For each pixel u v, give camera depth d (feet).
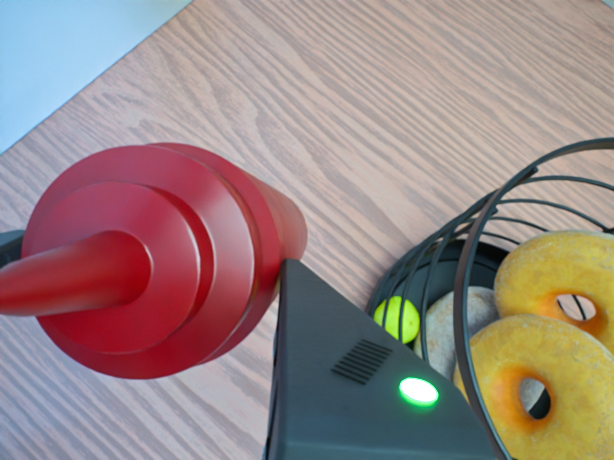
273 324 1.017
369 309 0.984
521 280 0.828
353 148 1.165
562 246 0.774
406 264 0.850
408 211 1.131
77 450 0.905
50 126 1.092
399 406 0.188
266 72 1.201
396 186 1.147
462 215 0.656
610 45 1.357
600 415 0.652
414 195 1.145
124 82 1.147
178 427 0.937
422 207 1.138
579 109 1.277
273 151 1.138
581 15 1.378
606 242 0.744
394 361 0.224
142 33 1.165
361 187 1.136
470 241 0.515
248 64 1.201
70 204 0.261
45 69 0.996
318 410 0.179
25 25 0.886
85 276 0.204
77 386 0.938
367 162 1.157
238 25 1.233
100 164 0.291
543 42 1.332
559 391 0.698
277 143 1.145
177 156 0.290
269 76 1.198
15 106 0.998
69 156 1.076
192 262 0.260
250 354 0.993
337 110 1.191
